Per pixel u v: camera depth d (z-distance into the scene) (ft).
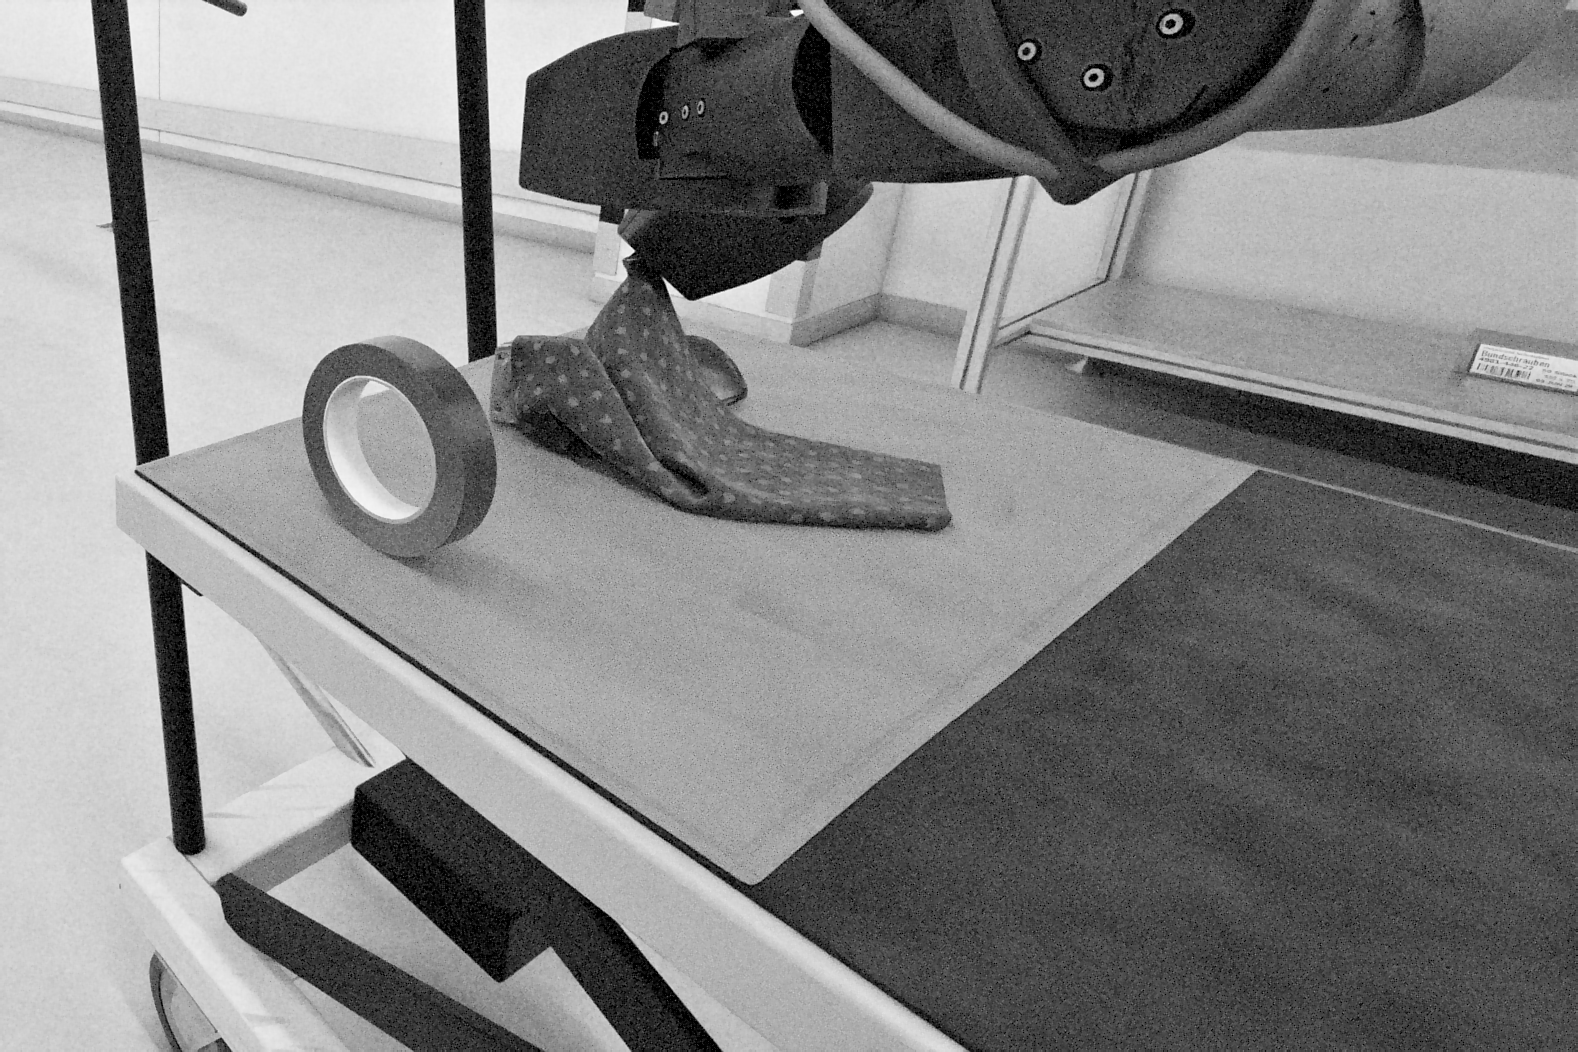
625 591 1.721
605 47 1.578
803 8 1.074
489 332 3.239
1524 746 1.339
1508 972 1.051
